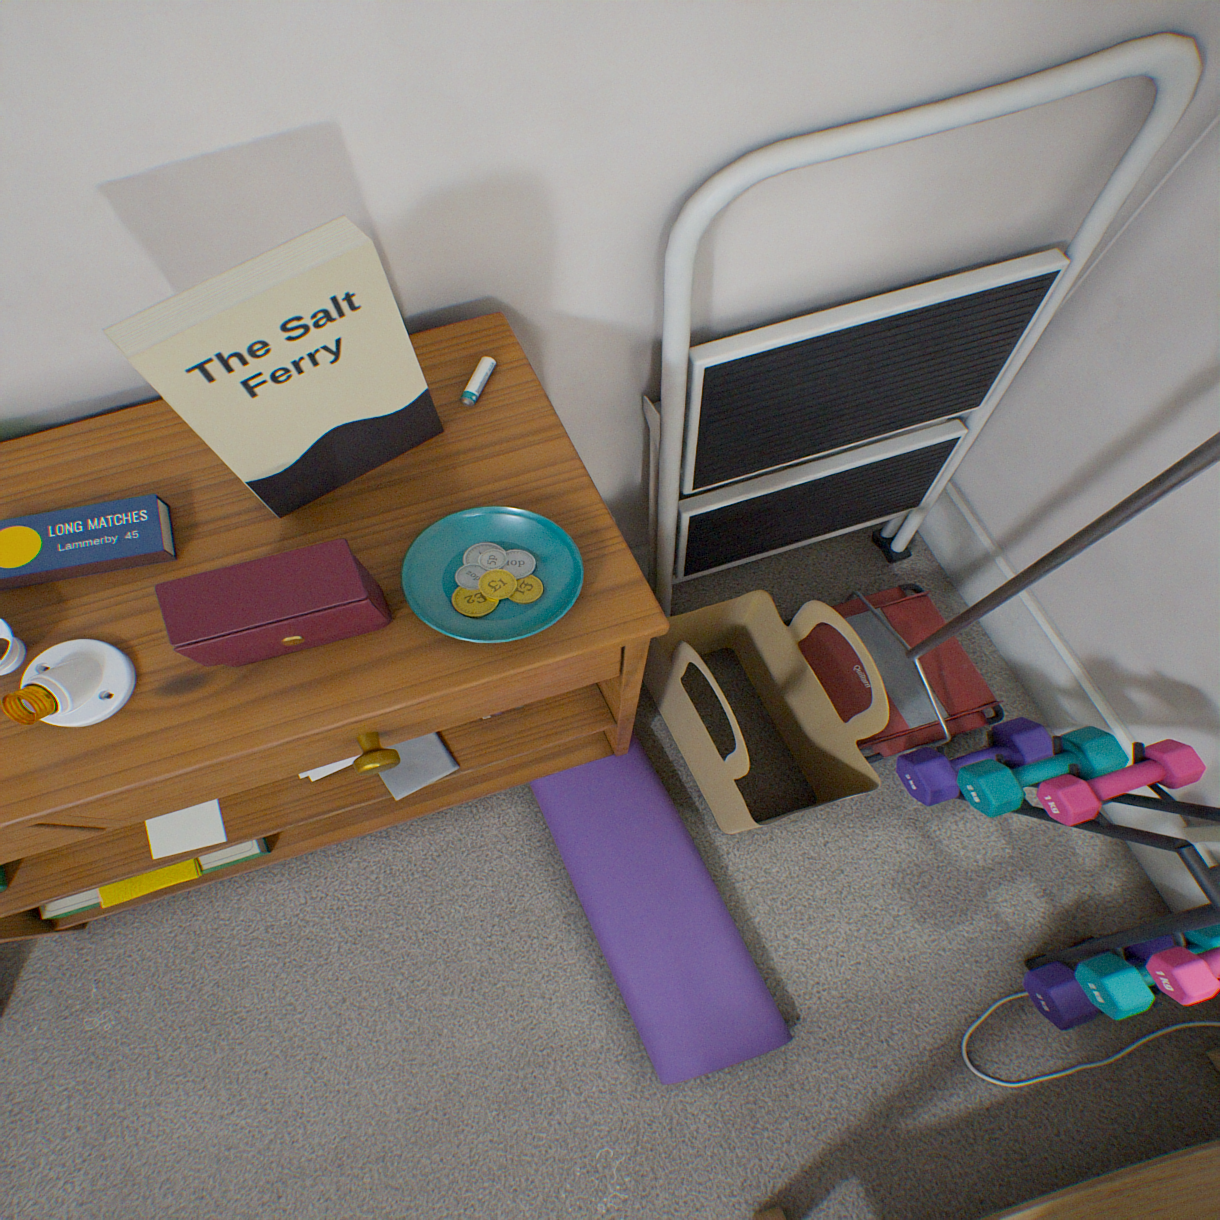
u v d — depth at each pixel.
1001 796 1.018
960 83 0.603
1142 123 0.712
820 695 1.079
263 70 0.442
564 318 0.716
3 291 0.520
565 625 0.565
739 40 0.513
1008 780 1.024
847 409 0.923
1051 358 1.026
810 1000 1.213
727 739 1.338
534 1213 1.130
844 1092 1.173
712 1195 1.134
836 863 1.275
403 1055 1.195
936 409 0.988
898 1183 1.137
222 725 0.546
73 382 0.611
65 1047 1.203
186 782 0.591
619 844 1.227
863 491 1.132
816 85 0.563
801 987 1.219
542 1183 1.141
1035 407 1.089
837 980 1.221
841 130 0.595
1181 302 0.832
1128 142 0.729
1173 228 0.808
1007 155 0.693
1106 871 1.266
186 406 0.454
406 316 0.654
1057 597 1.214
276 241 0.549
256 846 1.180
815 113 0.586
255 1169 1.151
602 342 0.766
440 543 0.574
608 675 0.689
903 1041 1.194
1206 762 1.075
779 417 0.895
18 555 0.565
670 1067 1.138
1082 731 1.064
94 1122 1.172
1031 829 1.288
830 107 0.585
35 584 0.579
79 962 1.240
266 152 0.486
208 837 0.943
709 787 1.223
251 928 1.254
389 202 0.547
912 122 0.600
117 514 0.574
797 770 1.321
